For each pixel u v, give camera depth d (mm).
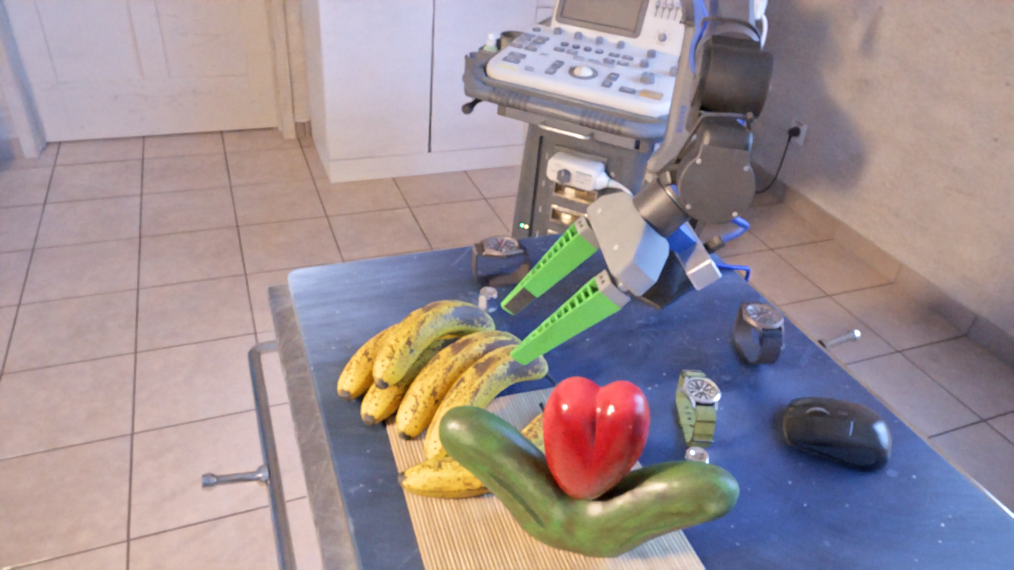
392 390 710
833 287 2427
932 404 1971
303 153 2930
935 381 2058
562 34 1791
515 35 1955
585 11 1776
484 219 2605
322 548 638
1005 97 2052
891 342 2194
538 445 659
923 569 629
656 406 770
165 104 2880
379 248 2384
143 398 1739
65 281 2093
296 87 2930
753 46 600
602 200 691
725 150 546
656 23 1720
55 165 2664
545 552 605
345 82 2533
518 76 1613
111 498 1499
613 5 1749
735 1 659
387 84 2594
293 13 2768
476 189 2794
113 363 1830
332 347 804
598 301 629
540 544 611
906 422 846
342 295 886
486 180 2866
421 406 687
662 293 933
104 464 1569
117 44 2711
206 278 2164
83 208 2432
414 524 617
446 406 672
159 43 2750
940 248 2311
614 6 1748
